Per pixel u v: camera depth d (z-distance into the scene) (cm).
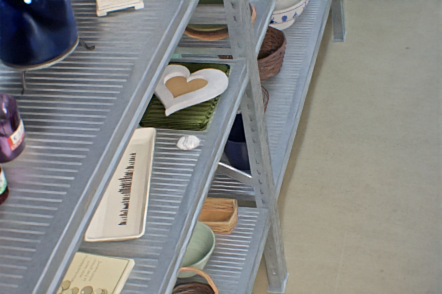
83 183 107.7
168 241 143.9
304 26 270.1
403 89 288.7
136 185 155.1
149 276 138.5
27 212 105.0
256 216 209.0
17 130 110.9
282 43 248.8
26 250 100.2
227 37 188.5
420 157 262.0
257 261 202.1
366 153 266.9
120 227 147.3
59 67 129.0
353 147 269.9
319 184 259.2
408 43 308.8
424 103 281.5
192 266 174.0
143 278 138.4
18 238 101.7
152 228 146.9
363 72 299.1
